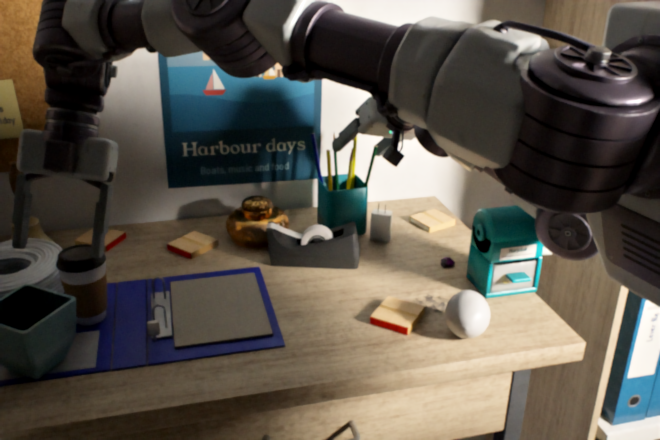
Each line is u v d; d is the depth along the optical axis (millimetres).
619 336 1267
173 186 1266
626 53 489
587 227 870
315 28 584
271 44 599
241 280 1063
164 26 669
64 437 777
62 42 722
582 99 437
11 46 1093
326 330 949
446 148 542
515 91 467
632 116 435
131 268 1108
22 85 1121
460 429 978
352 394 860
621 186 479
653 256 561
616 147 447
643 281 593
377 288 1058
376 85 561
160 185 1260
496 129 478
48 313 874
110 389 826
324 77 590
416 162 1378
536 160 467
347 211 1200
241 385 836
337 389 851
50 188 1210
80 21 710
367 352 903
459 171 1412
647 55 482
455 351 907
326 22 582
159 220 1287
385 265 1128
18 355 803
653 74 469
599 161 452
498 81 474
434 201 1385
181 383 838
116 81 1164
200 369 865
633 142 451
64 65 744
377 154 1200
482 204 1461
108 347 902
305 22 584
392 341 927
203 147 1250
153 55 1162
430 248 1188
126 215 1267
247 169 1289
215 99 1219
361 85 570
